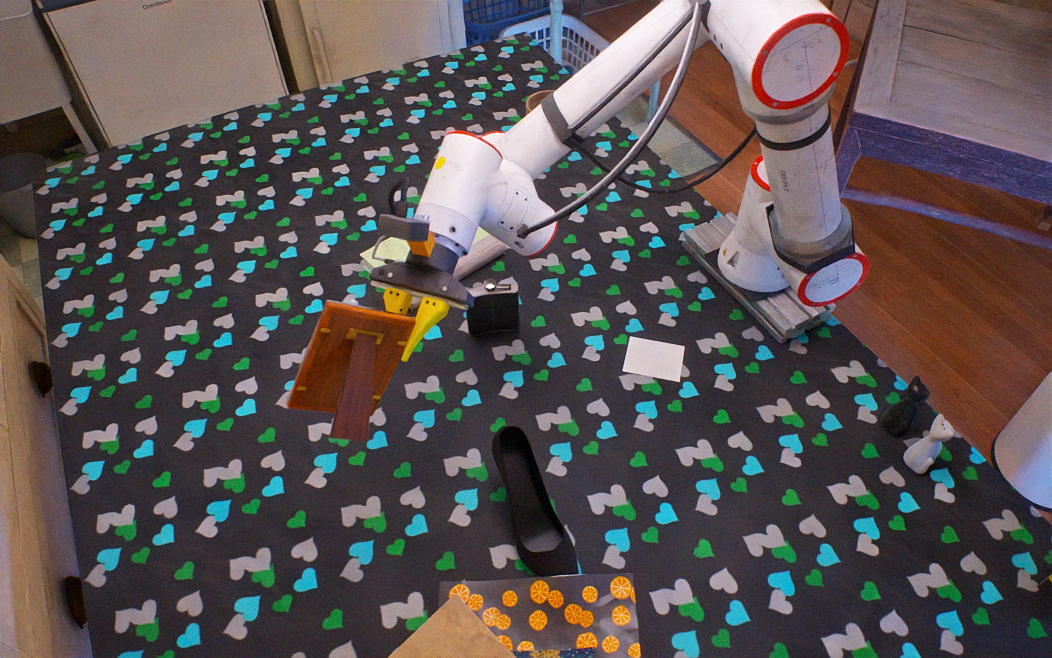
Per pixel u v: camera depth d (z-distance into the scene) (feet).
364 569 3.353
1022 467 6.732
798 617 3.227
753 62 2.606
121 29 7.671
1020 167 6.126
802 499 3.609
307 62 9.165
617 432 3.850
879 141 6.500
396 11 9.173
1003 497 3.615
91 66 7.747
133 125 8.436
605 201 5.117
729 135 10.796
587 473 3.688
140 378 4.056
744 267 4.280
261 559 3.378
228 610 3.217
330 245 4.786
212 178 5.239
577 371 4.116
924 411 3.961
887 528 3.509
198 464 3.703
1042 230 9.485
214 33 8.250
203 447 3.769
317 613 3.218
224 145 5.503
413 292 2.905
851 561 3.399
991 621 3.201
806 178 3.168
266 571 3.340
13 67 7.636
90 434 3.807
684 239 4.782
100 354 4.165
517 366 4.136
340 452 3.758
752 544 3.451
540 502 3.459
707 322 4.372
